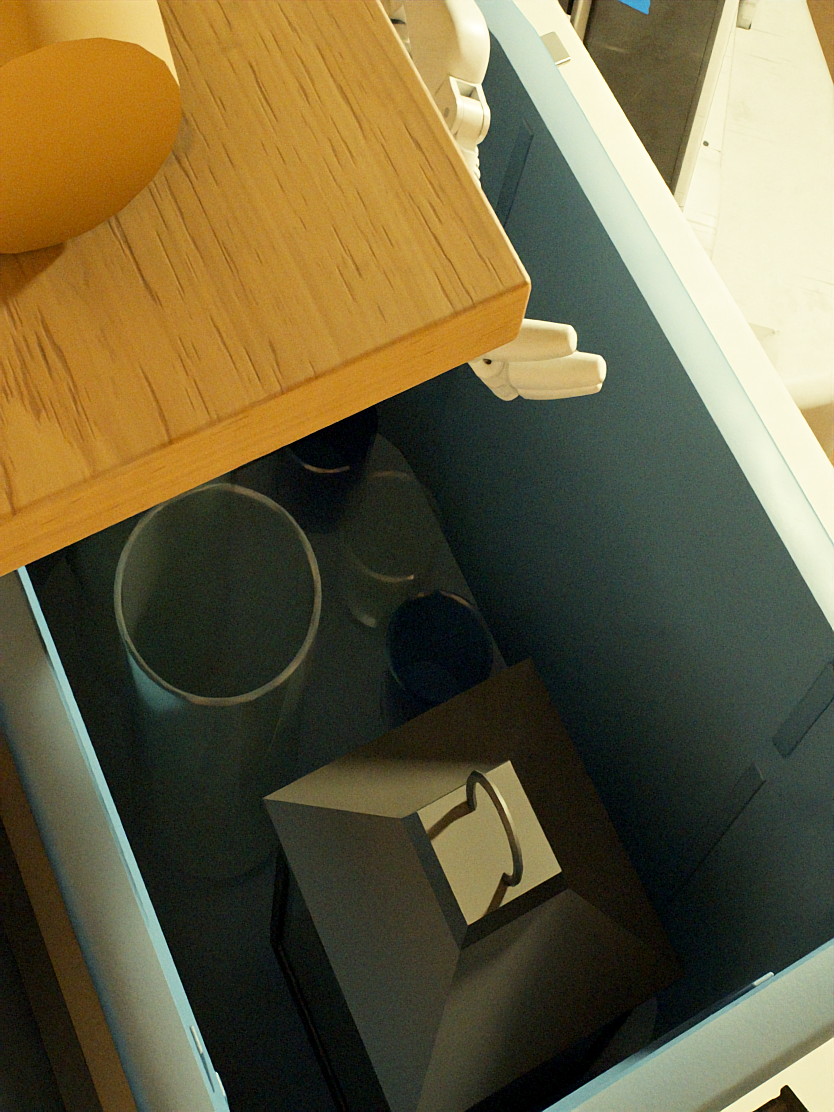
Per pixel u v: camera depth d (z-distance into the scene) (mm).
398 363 350
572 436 759
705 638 702
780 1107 596
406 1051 641
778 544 643
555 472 784
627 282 689
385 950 650
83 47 299
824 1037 565
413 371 355
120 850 565
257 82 369
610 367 718
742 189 1541
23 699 582
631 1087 548
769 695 675
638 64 1339
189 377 335
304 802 678
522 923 643
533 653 863
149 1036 539
